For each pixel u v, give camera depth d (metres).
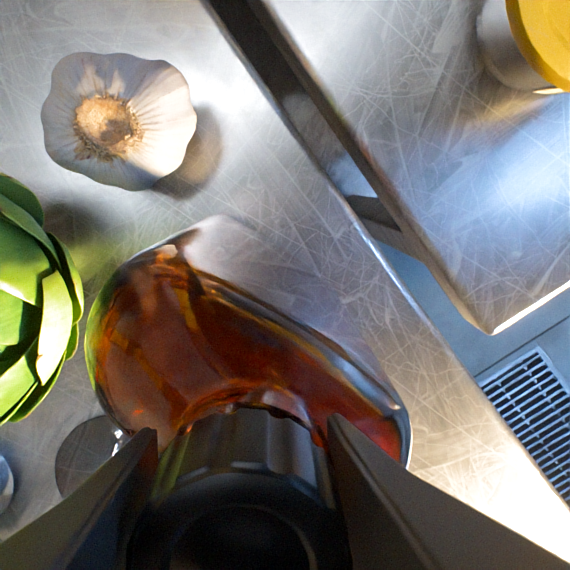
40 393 0.210
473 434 0.299
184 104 0.199
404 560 0.057
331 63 0.255
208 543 0.067
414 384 0.292
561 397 1.220
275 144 0.262
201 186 0.266
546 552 0.052
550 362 1.198
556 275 0.280
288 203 0.269
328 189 0.268
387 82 0.257
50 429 0.294
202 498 0.067
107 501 0.068
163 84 0.189
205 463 0.068
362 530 0.074
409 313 0.283
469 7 0.252
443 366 0.290
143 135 0.191
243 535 0.067
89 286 0.277
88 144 0.190
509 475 0.305
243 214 0.270
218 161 0.264
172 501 0.067
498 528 0.057
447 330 1.177
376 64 0.255
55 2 0.247
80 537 0.060
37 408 0.291
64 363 0.286
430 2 0.251
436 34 0.253
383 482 0.068
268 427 0.078
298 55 0.255
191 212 0.269
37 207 0.210
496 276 0.279
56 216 0.268
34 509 0.304
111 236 0.271
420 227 0.273
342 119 0.261
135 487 0.079
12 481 0.294
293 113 0.783
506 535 0.055
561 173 0.269
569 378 1.207
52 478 0.300
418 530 0.057
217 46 0.252
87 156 0.194
